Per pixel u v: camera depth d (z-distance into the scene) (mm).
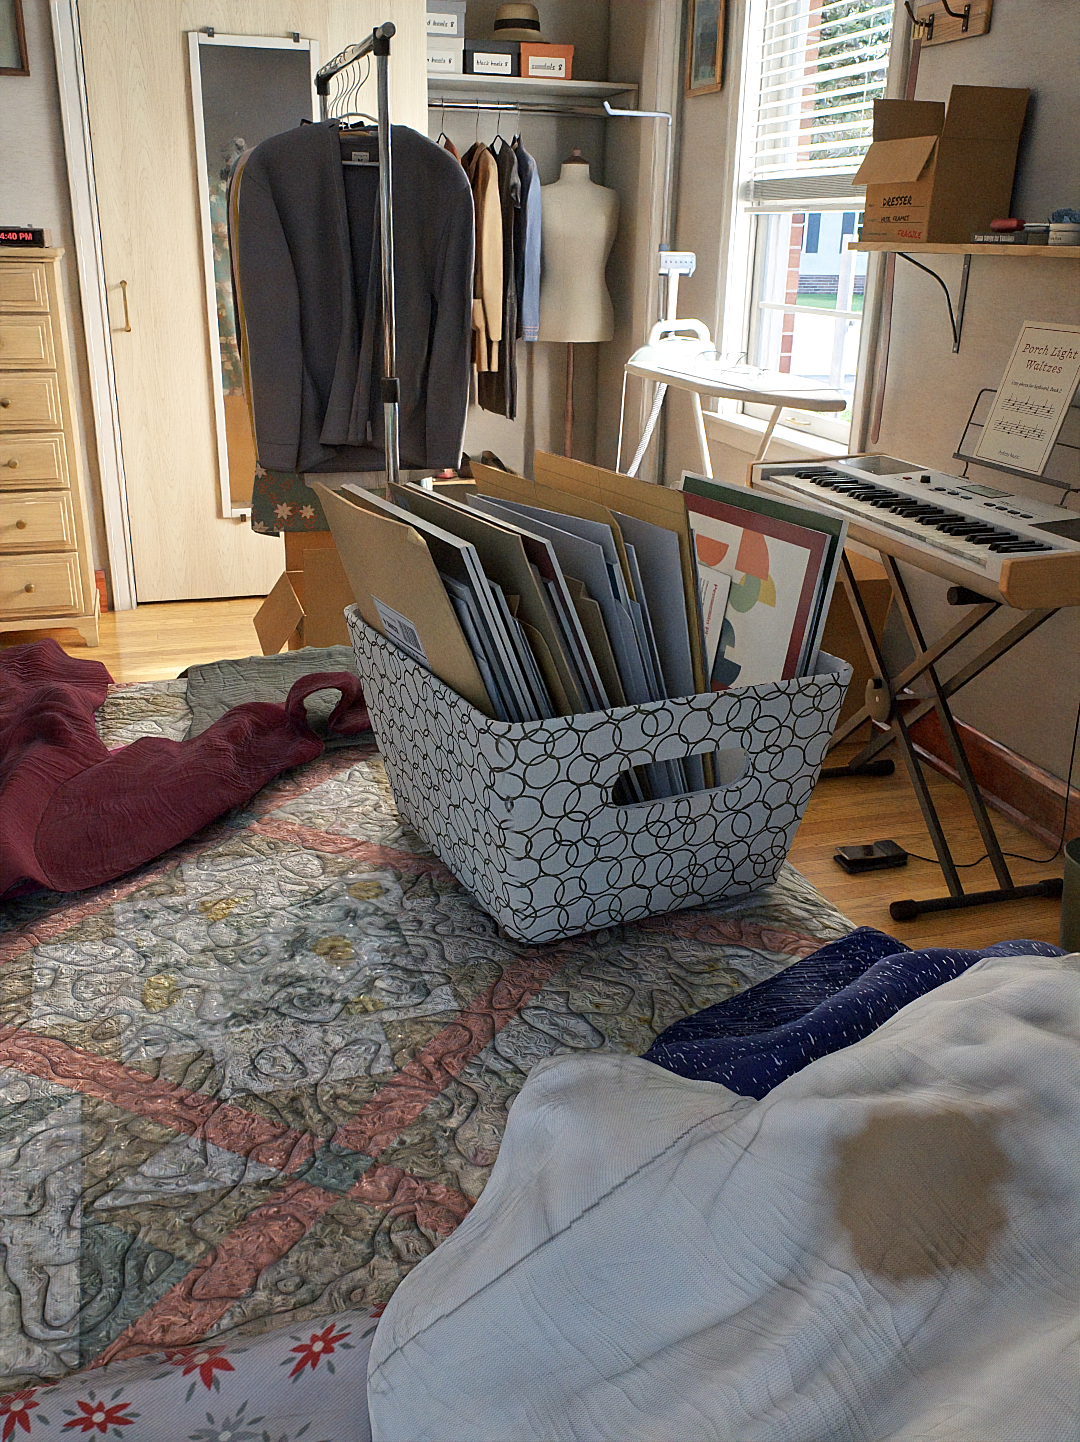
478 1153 706
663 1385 511
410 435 2805
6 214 3868
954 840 2807
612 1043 804
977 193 2700
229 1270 623
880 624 3230
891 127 2878
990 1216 534
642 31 4606
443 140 4884
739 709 856
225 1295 609
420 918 947
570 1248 547
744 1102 634
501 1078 769
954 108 2605
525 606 846
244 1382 539
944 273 3021
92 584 4052
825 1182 559
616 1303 538
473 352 5027
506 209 4590
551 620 838
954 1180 544
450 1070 775
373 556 876
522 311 4688
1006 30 2736
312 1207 665
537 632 843
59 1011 825
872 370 3349
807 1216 553
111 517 4255
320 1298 608
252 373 2654
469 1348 528
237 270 2731
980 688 3030
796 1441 463
